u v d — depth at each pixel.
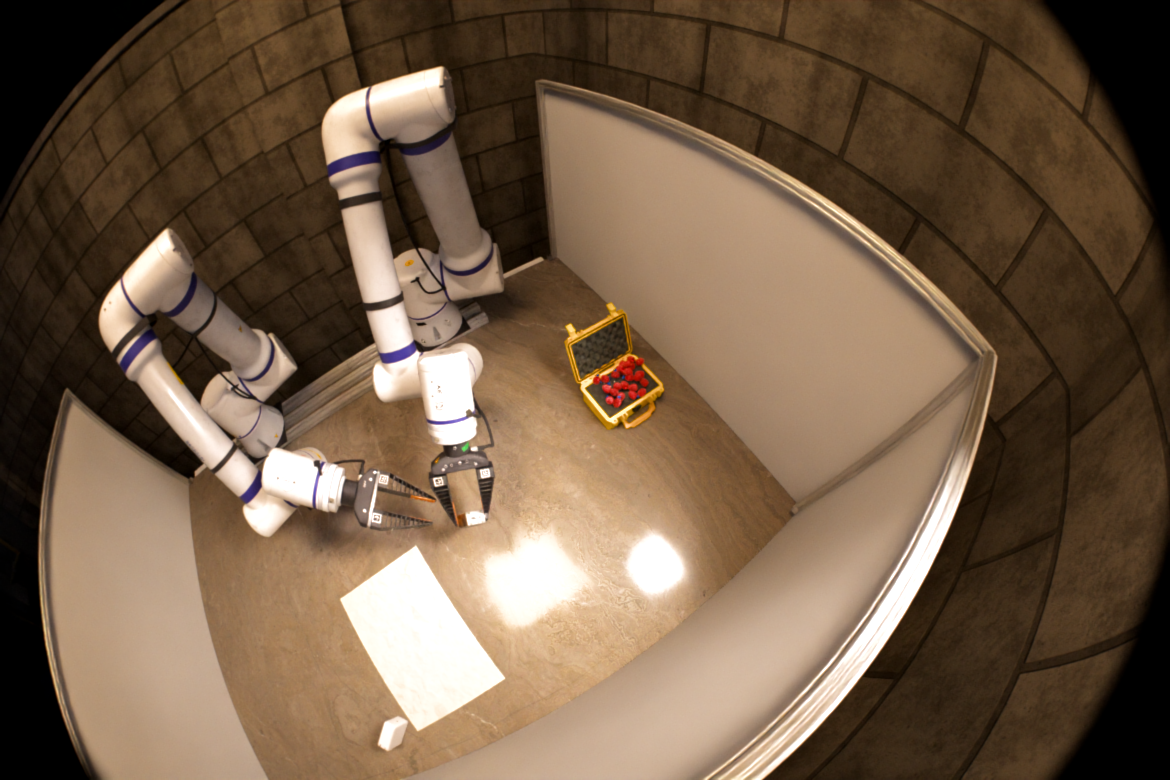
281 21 0.483
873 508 0.422
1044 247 0.219
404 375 0.766
